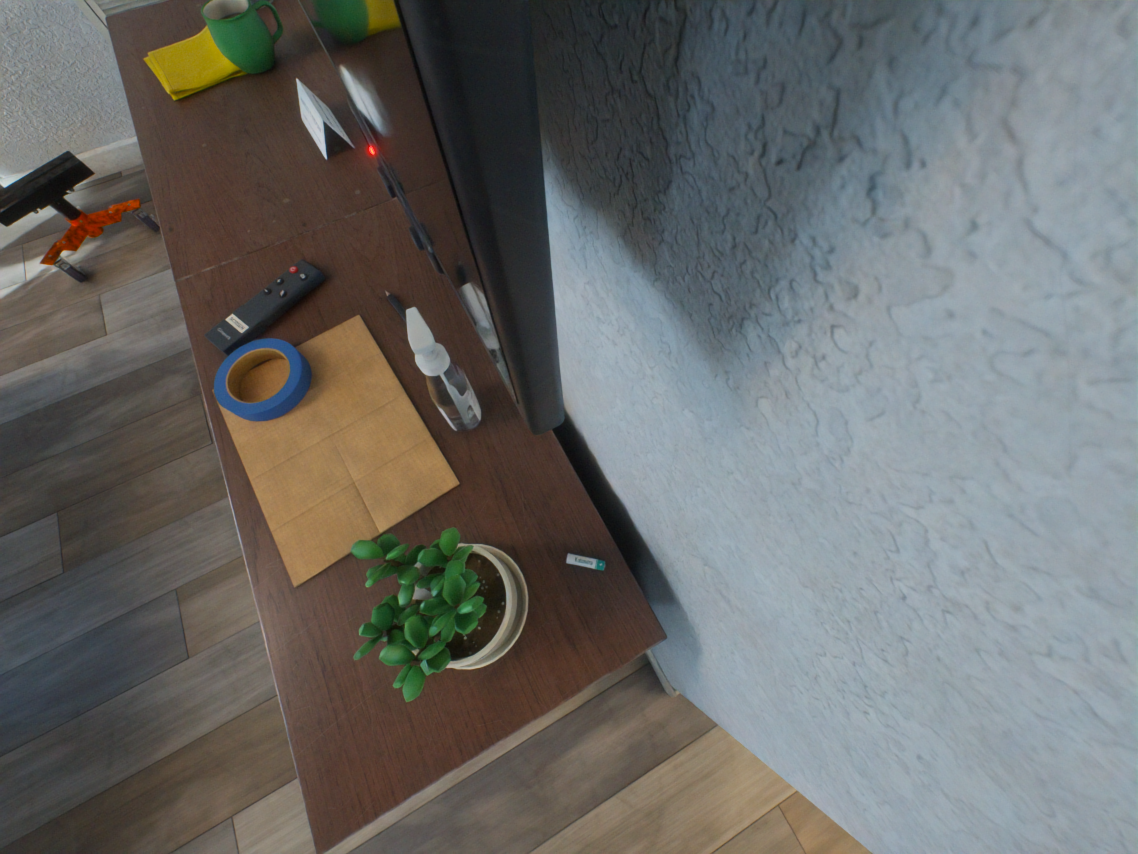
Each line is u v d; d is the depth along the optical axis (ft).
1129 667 0.346
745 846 3.264
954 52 0.274
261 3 2.757
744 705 1.533
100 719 3.626
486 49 0.204
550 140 0.865
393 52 0.251
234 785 3.449
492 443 1.938
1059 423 0.313
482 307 0.434
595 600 1.697
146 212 5.659
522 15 0.201
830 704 0.880
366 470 1.889
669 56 0.486
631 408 1.168
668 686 3.393
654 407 1.012
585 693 3.633
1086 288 0.269
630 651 1.631
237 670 3.737
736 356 0.627
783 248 0.463
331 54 0.773
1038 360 0.307
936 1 0.271
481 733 1.546
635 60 0.539
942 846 0.736
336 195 2.496
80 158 5.655
